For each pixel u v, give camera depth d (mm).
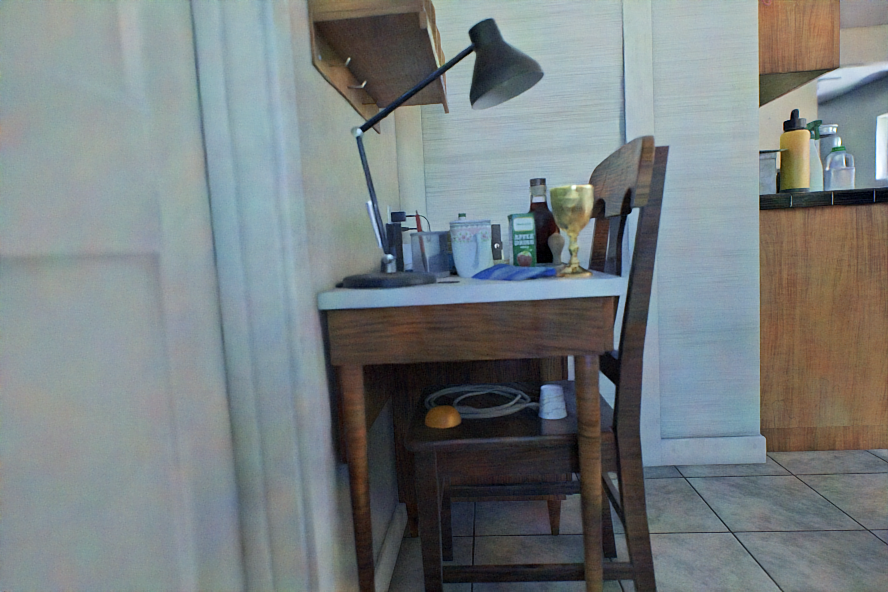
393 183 1770
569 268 938
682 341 1876
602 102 1816
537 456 1005
